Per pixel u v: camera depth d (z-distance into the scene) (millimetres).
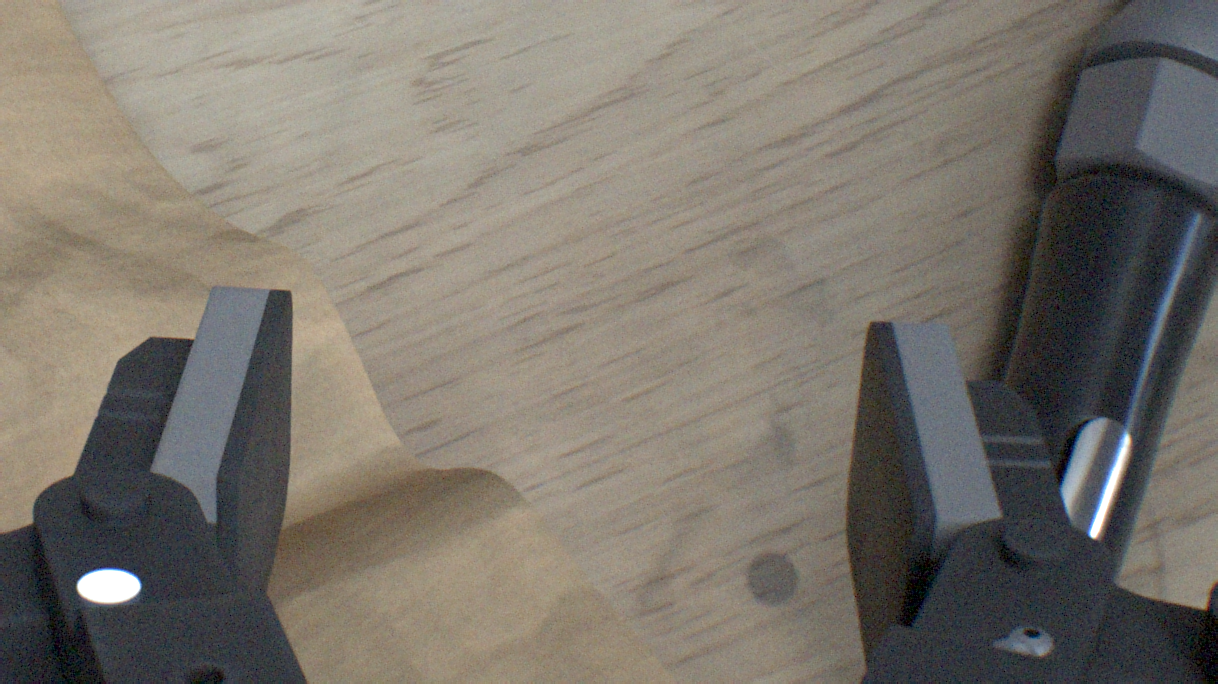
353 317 467
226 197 473
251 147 478
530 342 471
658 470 464
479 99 489
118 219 448
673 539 459
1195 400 487
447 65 491
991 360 484
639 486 462
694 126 494
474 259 476
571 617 389
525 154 486
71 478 185
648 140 491
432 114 487
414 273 473
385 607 387
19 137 450
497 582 391
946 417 197
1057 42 515
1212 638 167
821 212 491
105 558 174
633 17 502
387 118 485
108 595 169
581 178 486
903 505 189
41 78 462
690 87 498
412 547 394
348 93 486
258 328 212
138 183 458
